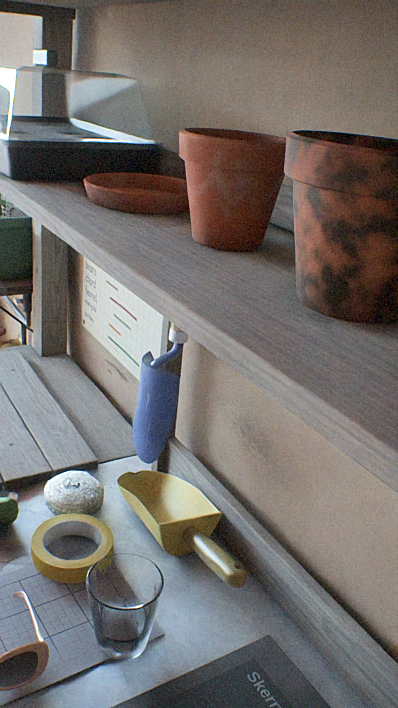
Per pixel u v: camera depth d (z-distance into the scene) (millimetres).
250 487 888
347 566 732
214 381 933
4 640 709
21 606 757
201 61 846
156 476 993
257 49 742
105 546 832
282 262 572
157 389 829
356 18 605
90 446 1095
